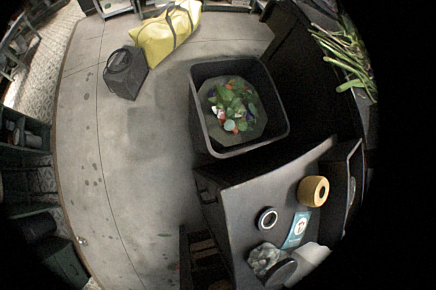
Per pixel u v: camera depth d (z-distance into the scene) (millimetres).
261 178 204
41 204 730
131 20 1363
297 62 368
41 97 1102
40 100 1093
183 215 869
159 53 1054
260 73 496
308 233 162
